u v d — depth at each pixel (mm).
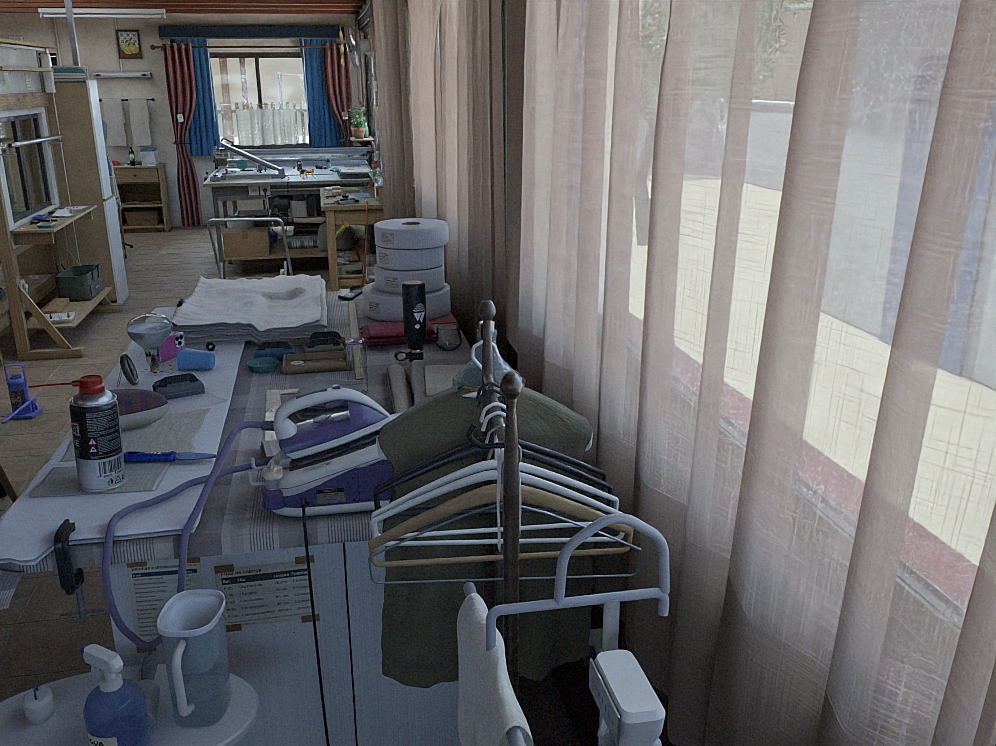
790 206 991
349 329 3262
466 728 1192
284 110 11014
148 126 10723
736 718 1194
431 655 1771
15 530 1771
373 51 7562
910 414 805
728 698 1230
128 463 2070
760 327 1150
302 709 2078
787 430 1023
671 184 1332
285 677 2044
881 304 891
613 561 1782
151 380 2651
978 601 750
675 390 1402
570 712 2543
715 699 1304
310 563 1967
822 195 924
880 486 860
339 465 1835
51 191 6648
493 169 2688
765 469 1071
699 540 1318
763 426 1081
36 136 6486
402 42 5005
